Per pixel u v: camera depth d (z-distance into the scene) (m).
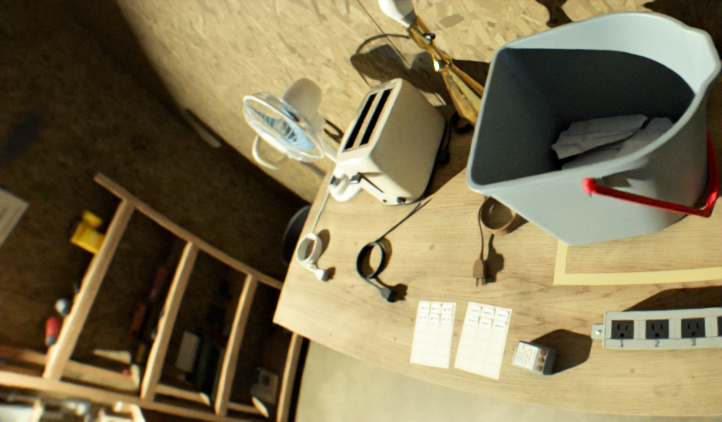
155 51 0.792
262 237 1.671
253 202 1.657
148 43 0.752
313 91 0.775
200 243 1.037
